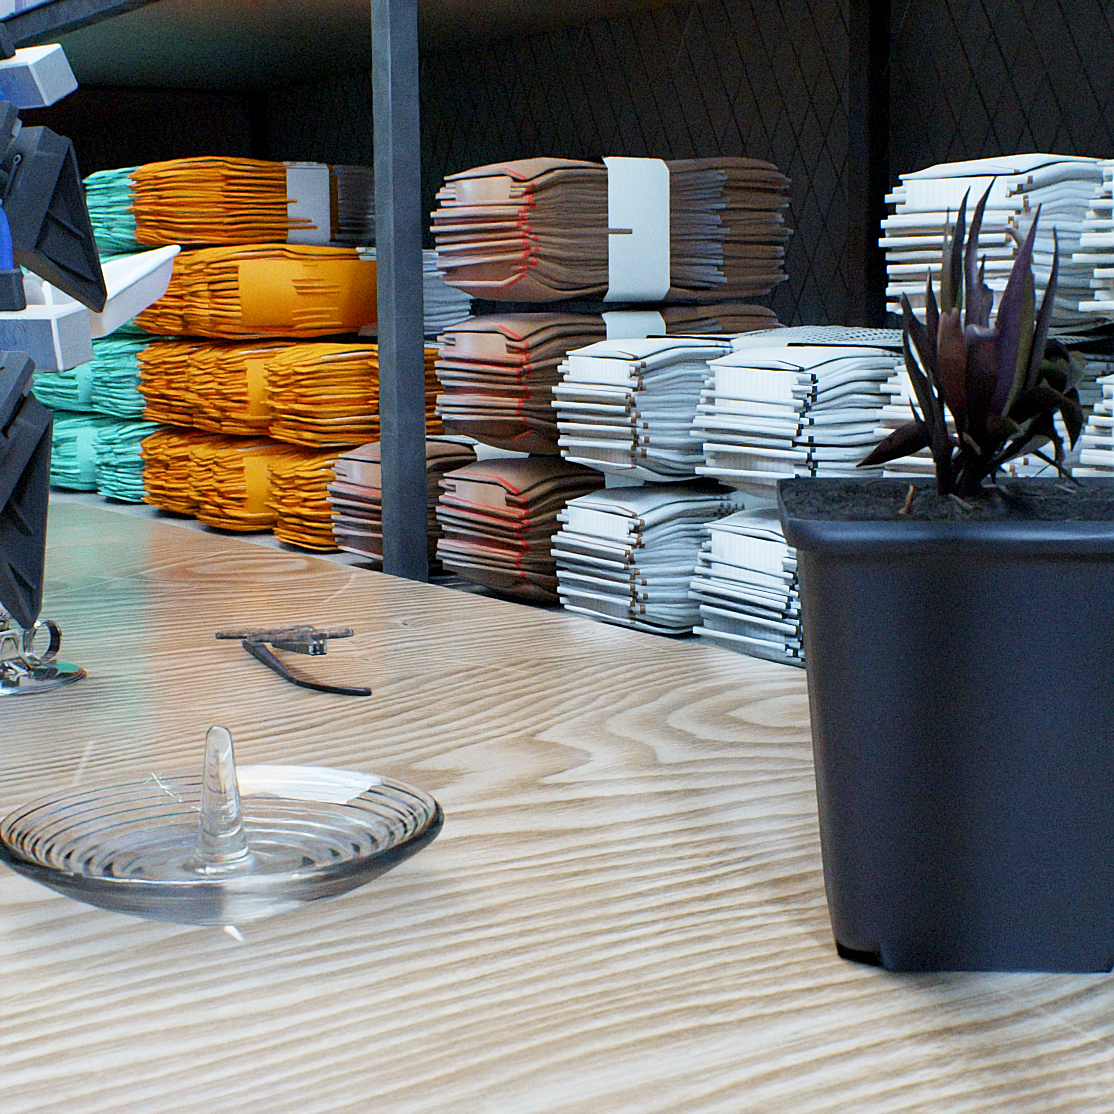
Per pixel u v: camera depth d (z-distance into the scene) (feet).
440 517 4.449
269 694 2.818
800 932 1.766
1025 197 2.926
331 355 5.149
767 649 3.486
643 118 6.211
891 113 5.253
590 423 3.915
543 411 4.193
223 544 4.456
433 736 2.547
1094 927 1.637
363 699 2.778
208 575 3.982
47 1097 1.419
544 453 4.295
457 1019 1.565
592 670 2.969
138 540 4.542
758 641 3.501
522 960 1.701
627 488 4.032
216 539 4.545
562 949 1.728
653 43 6.133
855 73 5.141
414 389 4.491
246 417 5.472
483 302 7.139
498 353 4.206
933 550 1.563
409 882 1.926
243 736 2.557
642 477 3.874
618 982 1.645
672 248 4.309
